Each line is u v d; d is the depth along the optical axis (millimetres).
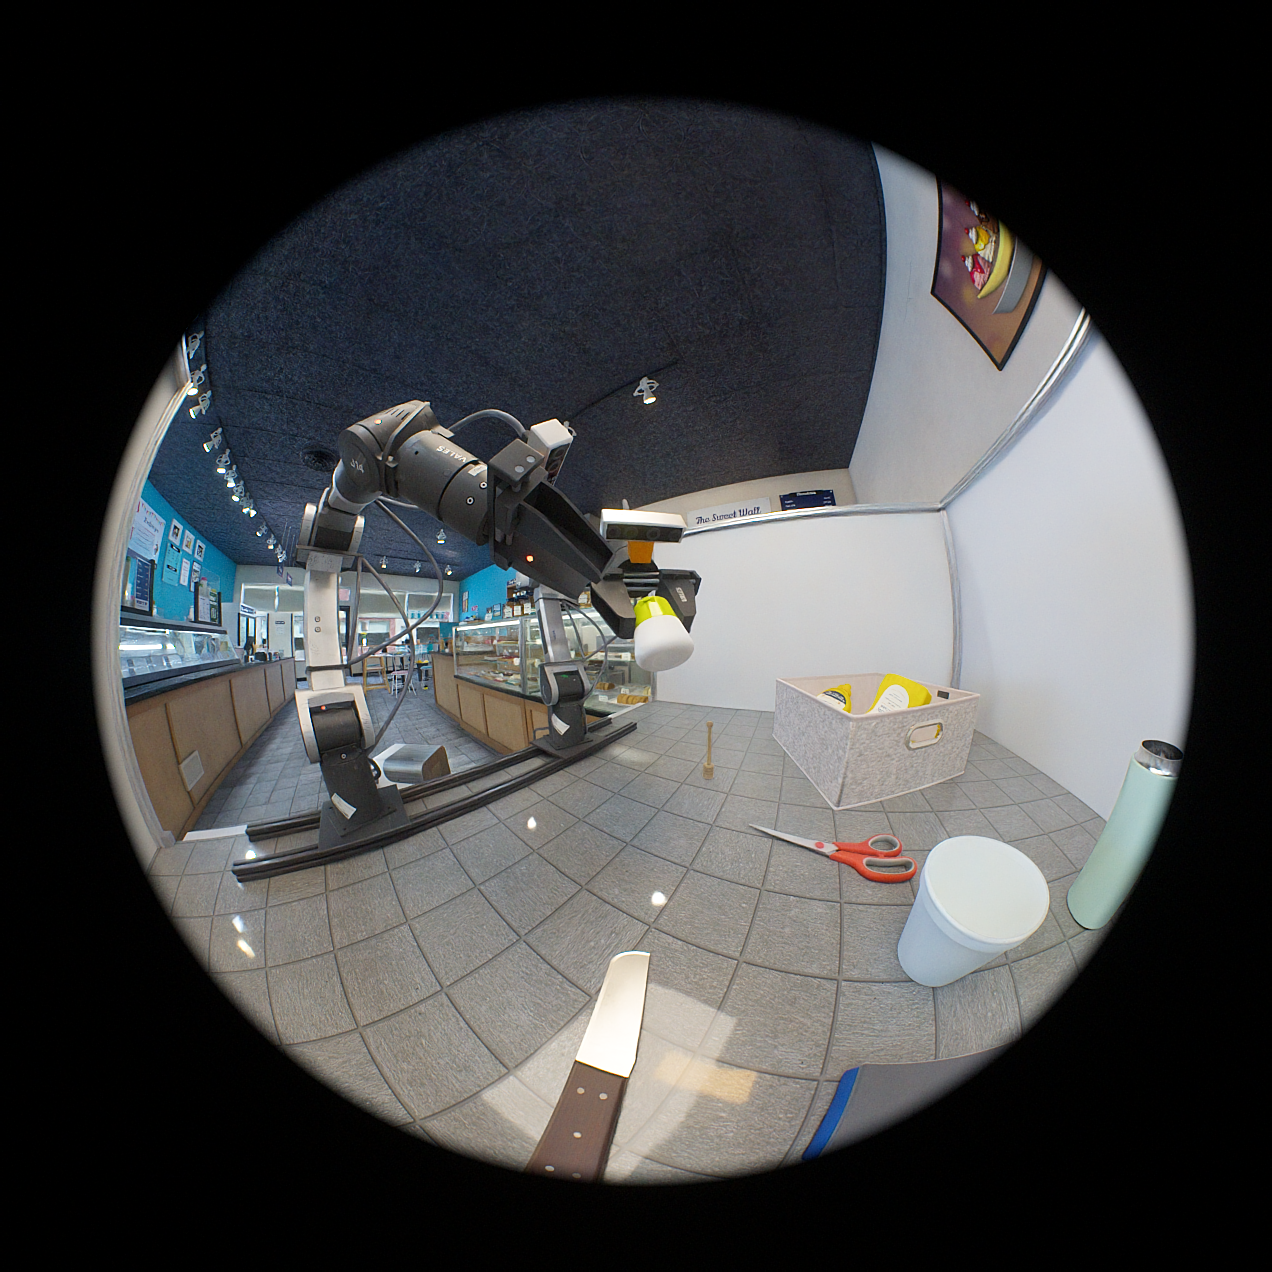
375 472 104
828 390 1274
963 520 329
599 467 2751
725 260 441
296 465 951
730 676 817
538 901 160
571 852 235
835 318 620
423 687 4018
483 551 5274
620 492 3393
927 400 569
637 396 1663
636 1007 64
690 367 1332
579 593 221
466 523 142
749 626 780
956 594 405
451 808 255
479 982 64
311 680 154
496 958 90
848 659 615
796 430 1881
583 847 245
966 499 294
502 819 278
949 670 434
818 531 644
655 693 958
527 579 4248
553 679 485
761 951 102
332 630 194
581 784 392
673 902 168
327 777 142
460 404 1386
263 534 1428
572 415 1838
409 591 6270
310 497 1514
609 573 257
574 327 941
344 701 189
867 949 68
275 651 2008
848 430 1662
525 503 125
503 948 101
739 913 145
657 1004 69
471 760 1691
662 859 228
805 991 56
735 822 281
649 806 333
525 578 4282
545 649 528
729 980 82
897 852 144
